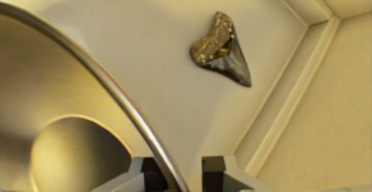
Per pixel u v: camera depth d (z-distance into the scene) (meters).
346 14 0.484
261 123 0.484
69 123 0.286
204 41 0.467
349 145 0.325
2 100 0.264
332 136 0.358
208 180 0.131
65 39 0.127
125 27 0.451
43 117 0.287
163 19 0.469
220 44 0.469
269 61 0.525
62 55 0.199
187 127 0.477
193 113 0.480
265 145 0.449
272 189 0.112
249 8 0.516
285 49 0.537
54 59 0.214
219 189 0.132
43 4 0.414
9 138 0.290
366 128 0.317
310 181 0.343
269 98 0.513
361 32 0.430
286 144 0.428
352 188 0.094
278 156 0.426
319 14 0.505
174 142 0.470
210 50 0.466
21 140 0.296
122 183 0.121
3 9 0.135
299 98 0.470
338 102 0.387
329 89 0.421
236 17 0.508
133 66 0.453
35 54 0.214
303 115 0.437
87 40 0.433
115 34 0.446
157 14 0.466
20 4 0.403
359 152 0.305
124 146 0.272
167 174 0.122
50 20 0.417
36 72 0.240
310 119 0.417
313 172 0.348
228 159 0.139
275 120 0.457
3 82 0.249
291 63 0.524
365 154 0.296
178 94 0.473
